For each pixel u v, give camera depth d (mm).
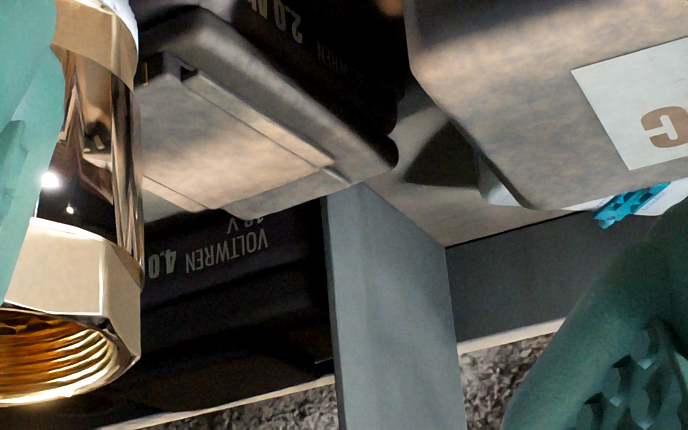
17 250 92
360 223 517
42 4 82
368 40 433
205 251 540
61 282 239
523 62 331
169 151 397
